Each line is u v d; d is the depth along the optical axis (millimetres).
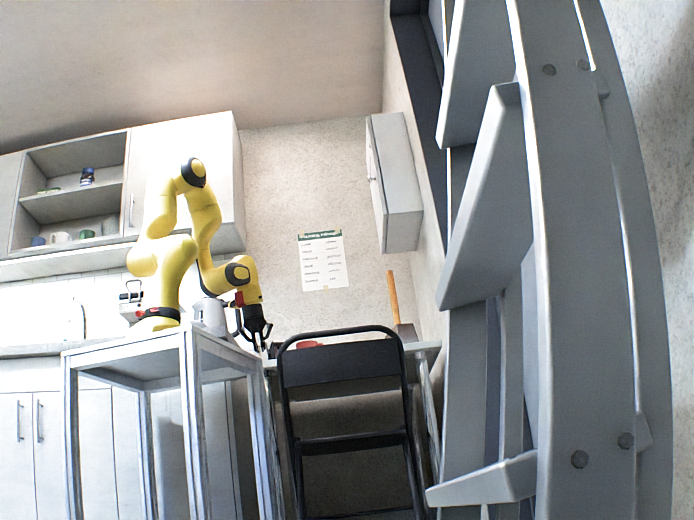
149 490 1782
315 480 2439
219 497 1886
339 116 3178
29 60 2399
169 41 2490
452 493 440
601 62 385
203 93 2860
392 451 2479
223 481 1909
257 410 1765
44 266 2758
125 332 2733
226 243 2780
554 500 247
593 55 388
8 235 2629
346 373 1832
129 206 2657
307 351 1874
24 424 1994
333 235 2899
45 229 2952
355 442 1886
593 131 327
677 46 475
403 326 2060
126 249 2709
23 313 2789
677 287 552
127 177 2723
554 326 281
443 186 2004
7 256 2606
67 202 2806
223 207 2631
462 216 515
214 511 1866
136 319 2440
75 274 2867
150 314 1724
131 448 1959
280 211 2966
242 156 3104
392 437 1879
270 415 1939
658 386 292
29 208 2796
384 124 2369
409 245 2477
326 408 2567
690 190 505
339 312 2744
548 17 367
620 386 266
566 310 284
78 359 1594
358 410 2558
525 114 346
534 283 1511
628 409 261
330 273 2821
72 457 1490
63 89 2636
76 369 1614
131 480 1911
